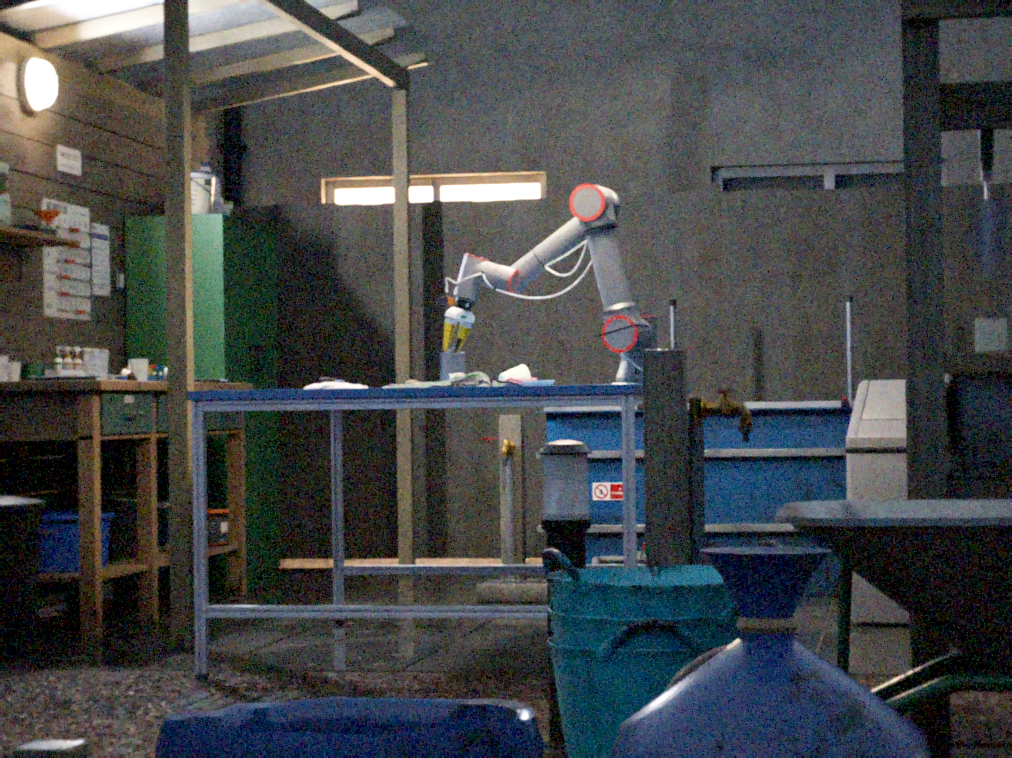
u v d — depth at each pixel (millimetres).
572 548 5113
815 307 10702
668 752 2068
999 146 13197
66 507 8929
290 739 2135
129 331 9727
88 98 9341
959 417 4336
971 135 13225
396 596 9250
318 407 6422
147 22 8828
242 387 9295
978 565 3372
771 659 2092
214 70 10213
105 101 9544
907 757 2031
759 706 2055
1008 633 3422
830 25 13371
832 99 13365
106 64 9578
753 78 13446
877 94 13320
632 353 7111
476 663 6788
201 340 9671
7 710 5877
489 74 13719
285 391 6429
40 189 8800
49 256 8841
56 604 9149
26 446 8387
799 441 8966
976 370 4258
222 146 13863
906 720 2091
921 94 4261
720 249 10781
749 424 4910
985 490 4302
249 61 10185
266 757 2137
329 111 13888
